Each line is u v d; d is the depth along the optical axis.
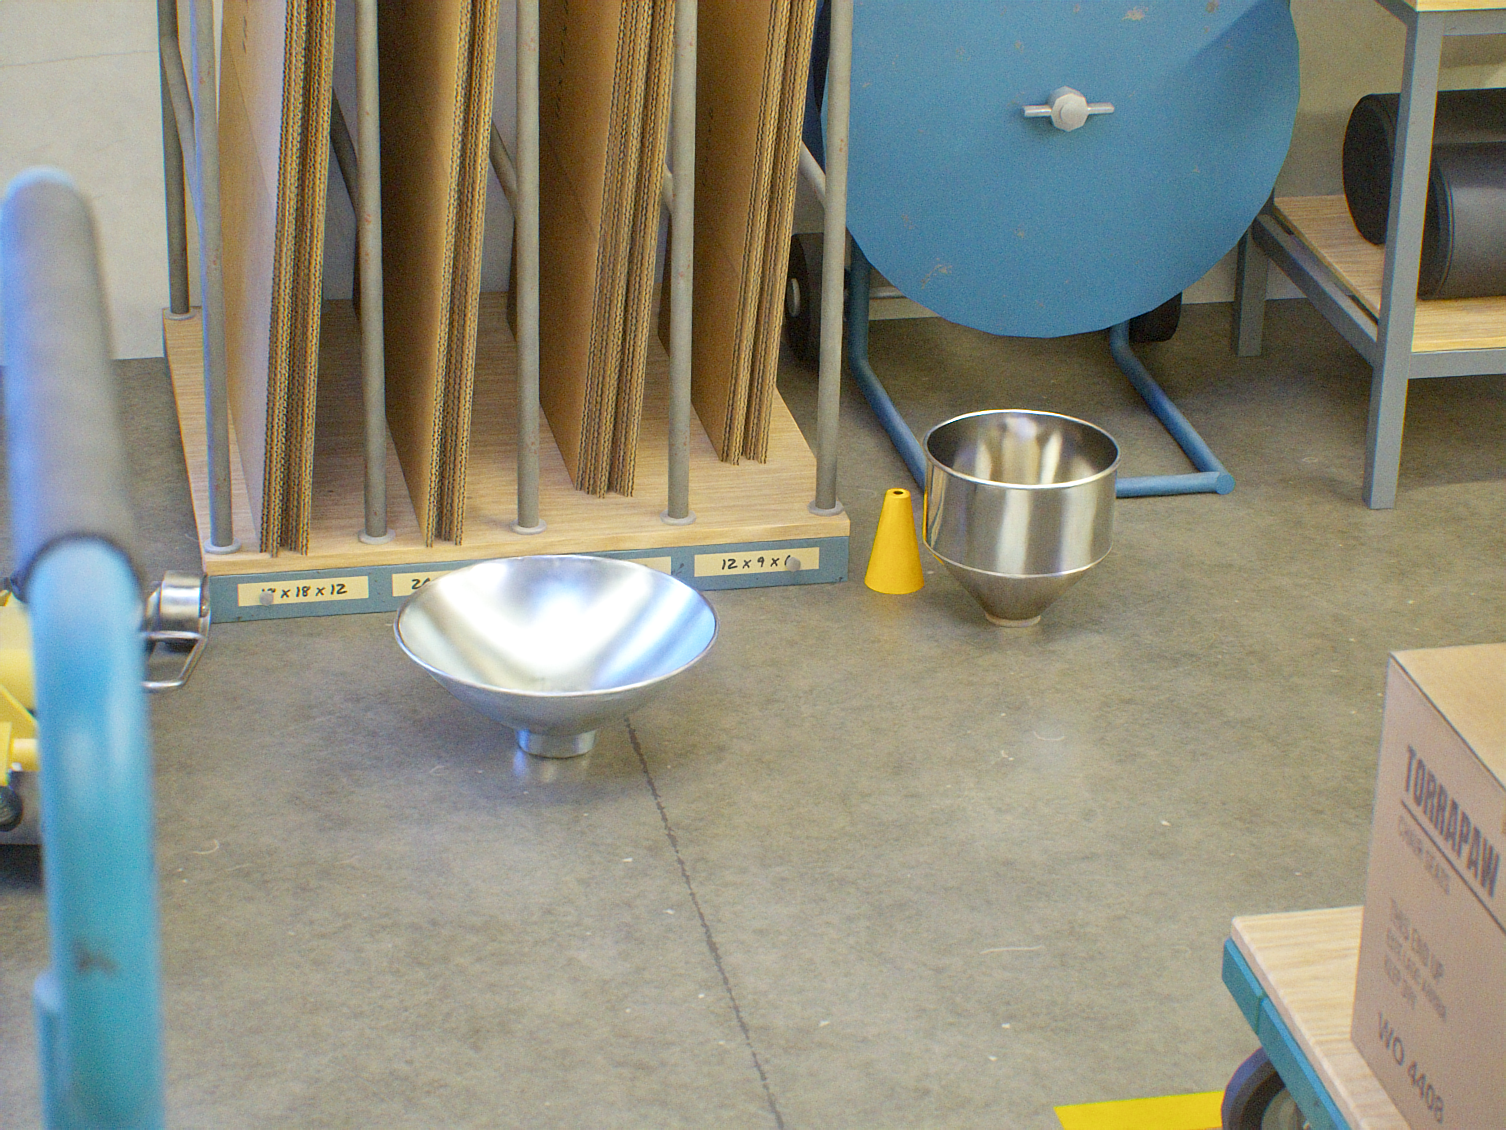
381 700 3.629
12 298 1.115
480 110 3.621
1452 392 4.423
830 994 3.152
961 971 3.191
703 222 4.100
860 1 3.984
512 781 3.484
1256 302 4.485
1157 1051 3.082
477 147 3.639
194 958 3.181
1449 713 2.484
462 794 3.459
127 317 4.403
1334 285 4.224
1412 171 3.942
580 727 3.452
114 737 0.914
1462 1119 2.494
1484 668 2.547
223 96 4.218
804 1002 3.139
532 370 3.753
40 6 4.230
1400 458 4.237
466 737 3.563
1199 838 3.414
